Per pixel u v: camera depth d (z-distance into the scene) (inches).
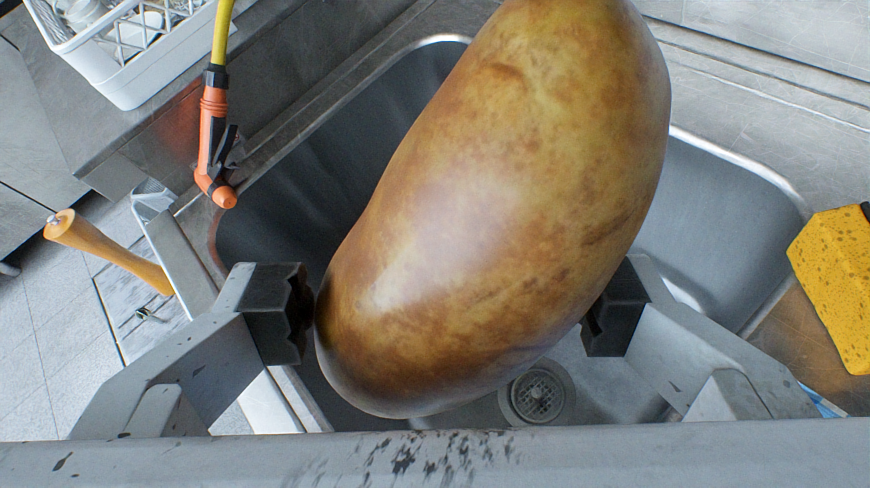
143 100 24.09
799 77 18.50
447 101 2.96
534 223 2.64
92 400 2.80
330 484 2.11
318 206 29.87
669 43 21.38
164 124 24.23
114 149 23.35
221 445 2.30
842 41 17.11
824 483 2.12
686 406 3.52
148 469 2.18
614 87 2.52
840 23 16.75
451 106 2.91
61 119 26.06
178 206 26.10
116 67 22.61
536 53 2.56
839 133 16.99
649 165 2.73
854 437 2.31
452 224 2.81
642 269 3.83
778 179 16.88
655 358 3.63
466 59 2.95
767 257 18.87
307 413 17.58
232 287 3.66
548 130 2.53
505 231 2.69
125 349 41.14
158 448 2.28
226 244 25.24
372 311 3.19
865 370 12.73
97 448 2.28
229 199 24.15
